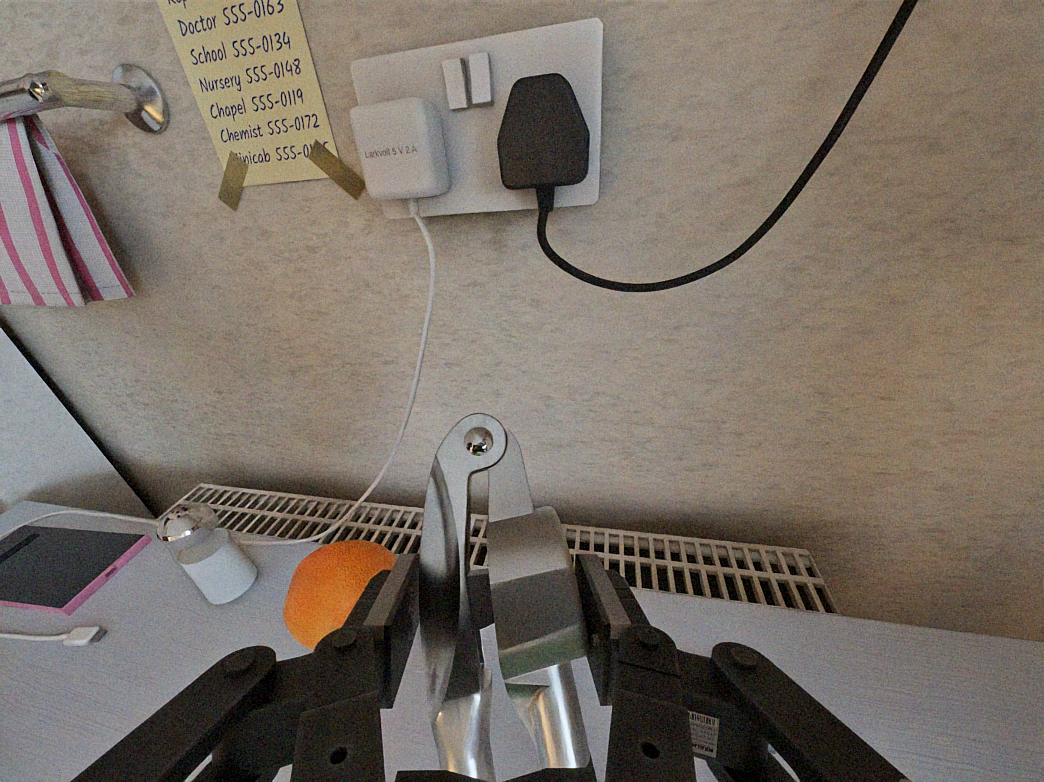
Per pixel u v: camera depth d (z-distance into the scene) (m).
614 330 0.309
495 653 0.254
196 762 0.061
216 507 0.458
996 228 0.227
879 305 0.261
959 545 0.348
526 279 0.302
